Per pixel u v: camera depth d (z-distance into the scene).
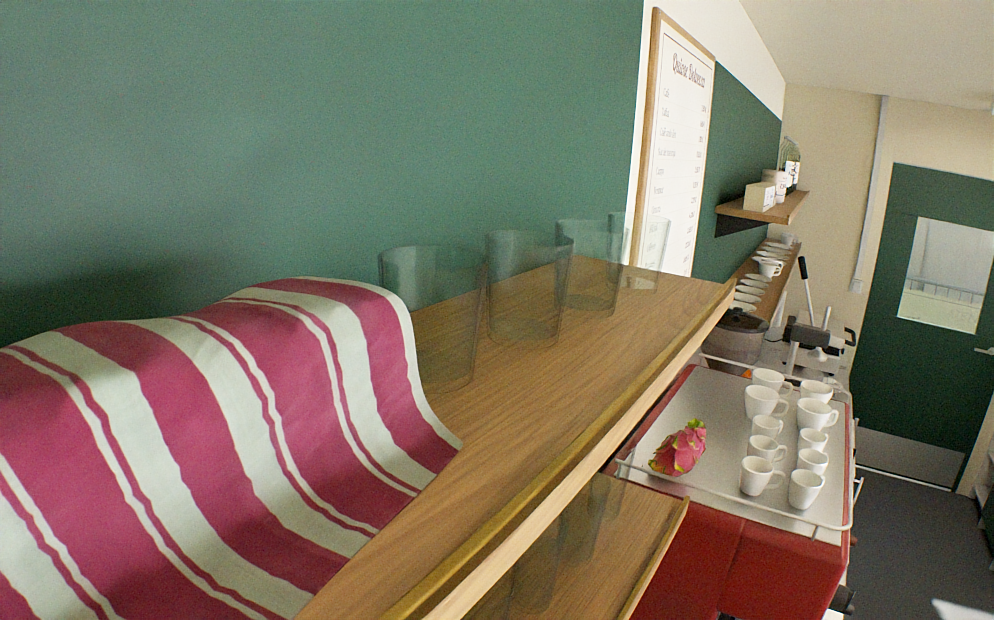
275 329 0.229
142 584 0.178
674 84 1.075
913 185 2.959
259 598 0.191
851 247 3.242
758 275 2.320
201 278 0.340
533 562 0.685
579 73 0.733
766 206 1.738
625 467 1.029
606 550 0.711
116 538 0.176
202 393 0.196
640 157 1.008
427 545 0.234
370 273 0.478
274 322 0.232
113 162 0.273
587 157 0.807
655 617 0.986
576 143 0.767
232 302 0.252
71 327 0.200
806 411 1.137
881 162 3.029
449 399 0.369
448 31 0.492
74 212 0.260
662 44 0.971
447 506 0.262
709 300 0.642
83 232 0.267
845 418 1.244
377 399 0.279
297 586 0.200
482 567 0.225
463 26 0.508
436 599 0.197
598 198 0.872
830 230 3.295
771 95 2.641
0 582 0.138
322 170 0.409
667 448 0.987
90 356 0.179
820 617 0.810
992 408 2.886
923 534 2.716
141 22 0.265
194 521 0.203
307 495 0.245
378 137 0.450
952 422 3.060
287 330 0.232
